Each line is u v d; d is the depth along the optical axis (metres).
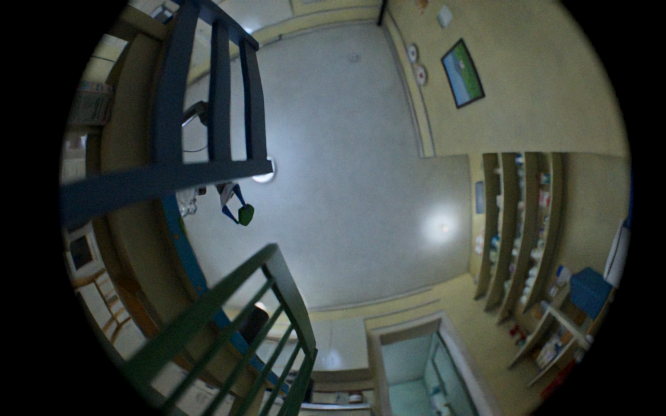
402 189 2.237
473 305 1.736
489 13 0.386
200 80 1.953
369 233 2.331
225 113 0.252
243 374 0.263
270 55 1.936
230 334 0.162
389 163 2.186
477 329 1.335
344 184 2.231
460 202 2.260
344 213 2.289
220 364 0.219
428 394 2.097
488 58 0.627
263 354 2.499
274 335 1.976
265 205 2.280
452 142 1.404
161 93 0.112
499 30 0.413
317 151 2.168
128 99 0.119
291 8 0.833
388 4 1.394
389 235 2.335
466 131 1.154
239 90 2.019
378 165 2.191
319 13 1.517
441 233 2.333
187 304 0.230
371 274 2.433
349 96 2.054
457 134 1.291
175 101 0.141
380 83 2.020
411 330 1.802
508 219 1.331
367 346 1.493
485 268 1.749
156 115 0.115
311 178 2.221
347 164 2.192
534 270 0.881
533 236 1.051
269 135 2.134
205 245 2.405
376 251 2.373
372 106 2.073
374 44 1.914
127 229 0.137
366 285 2.466
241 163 0.292
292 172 2.210
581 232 0.443
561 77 0.205
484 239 1.680
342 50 1.938
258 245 2.377
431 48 1.154
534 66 0.338
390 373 2.593
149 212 0.200
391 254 2.381
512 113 0.638
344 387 1.108
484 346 1.052
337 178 2.220
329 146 2.158
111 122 0.090
